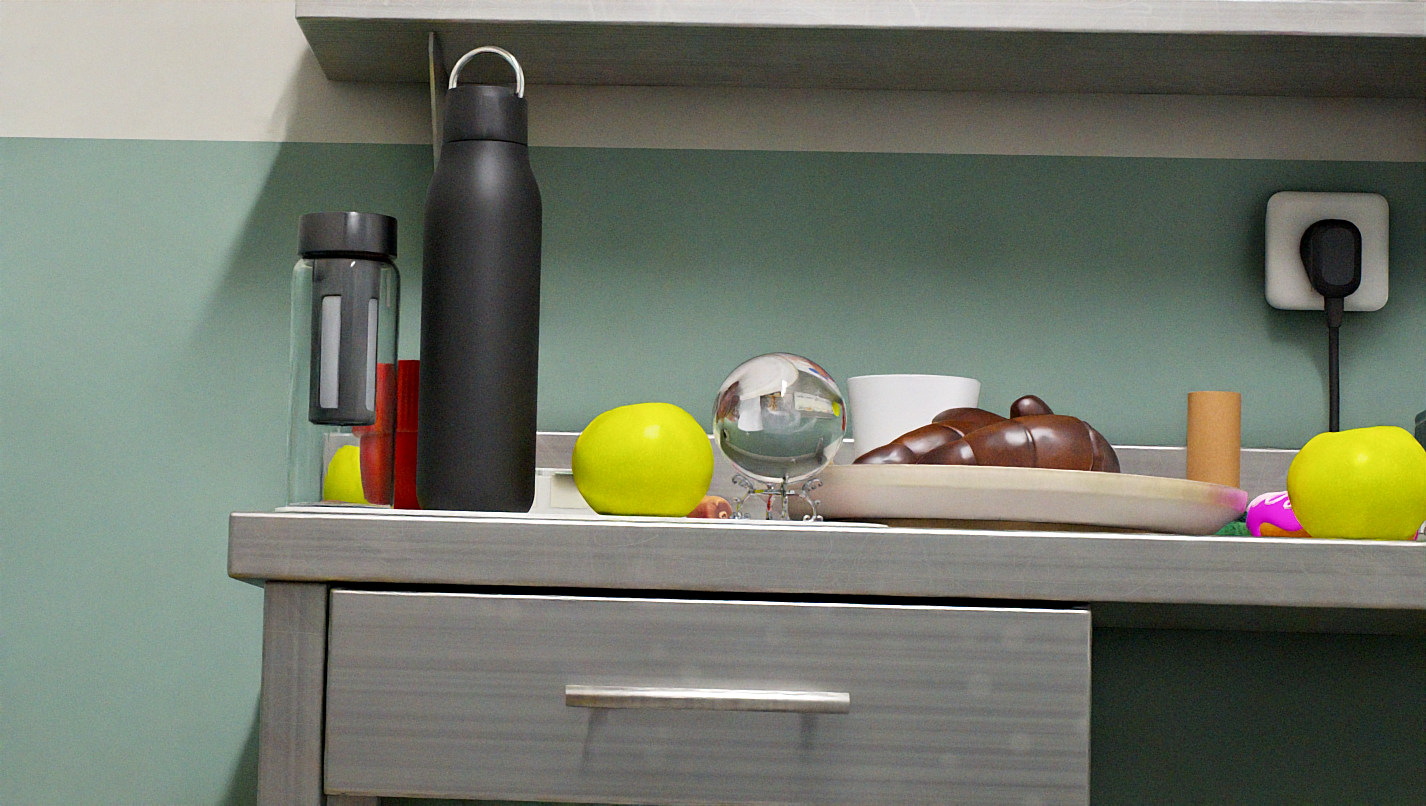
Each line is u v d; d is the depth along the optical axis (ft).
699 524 7.056
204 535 8.857
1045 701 6.997
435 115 8.368
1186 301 8.736
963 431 7.623
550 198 8.866
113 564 8.866
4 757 8.846
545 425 8.820
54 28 8.988
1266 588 6.966
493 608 7.087
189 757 8.814
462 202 7.283
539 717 7.063
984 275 8.776
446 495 7.245
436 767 7.069
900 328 8.779
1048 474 7.105
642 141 8.861
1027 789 6.986
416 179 8.893
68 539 8.879
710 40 8.240
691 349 8.811
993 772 6.993
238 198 8.920
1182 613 7.539
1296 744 8.631
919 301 8.781
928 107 8.819
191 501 8.866
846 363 8.781
